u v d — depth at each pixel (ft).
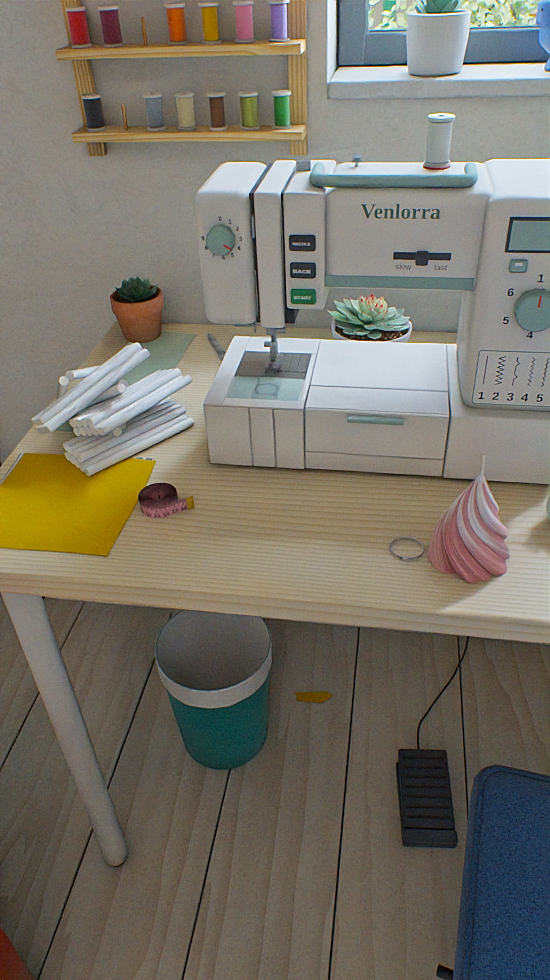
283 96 3.046
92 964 3.523
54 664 2.868
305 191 2.161
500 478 2.561
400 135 3.209
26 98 3.363
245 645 4.426
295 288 2.335
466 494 2.151
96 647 5.126
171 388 2.859
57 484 2.689
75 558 2.362
